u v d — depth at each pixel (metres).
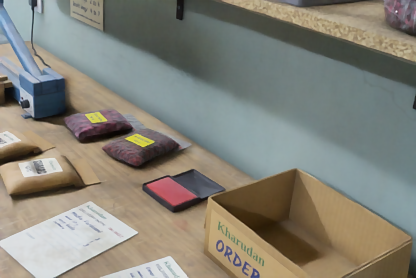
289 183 1.039
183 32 1.321
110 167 1.228
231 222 0.875
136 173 1.212
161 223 1.043
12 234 0.973
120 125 1.374
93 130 1.338
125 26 1.527
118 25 1.556
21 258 0.911
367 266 0.778
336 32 0.695
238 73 1.199
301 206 1.046
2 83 1.494
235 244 0.878
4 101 1.518
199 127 1.358
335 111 1.010
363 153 0.981
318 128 1.052
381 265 0.802
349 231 0.955
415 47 0.612
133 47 1.518
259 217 1.024
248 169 1.246
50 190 1.120
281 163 1.156
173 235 1.011
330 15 0.725
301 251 0.987
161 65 1.429
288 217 1.082
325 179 1.068
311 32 1.011
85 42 1.743
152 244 0.981
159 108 1.483
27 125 1.397
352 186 1.018
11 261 0.905
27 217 1.025
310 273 0.931
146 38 1.456
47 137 1.342
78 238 0.975
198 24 1.269
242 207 0.981
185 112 1.391
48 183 1.105
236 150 1.265
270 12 0.778
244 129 1.226
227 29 1.194
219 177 1.223
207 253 0.957
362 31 0.664
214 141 1.323
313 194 1.012
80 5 1.701
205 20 1.246
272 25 1.085
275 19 1.075
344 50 0.962
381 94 0.922
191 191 1.134
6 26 1.537
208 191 1.158
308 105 1.059
